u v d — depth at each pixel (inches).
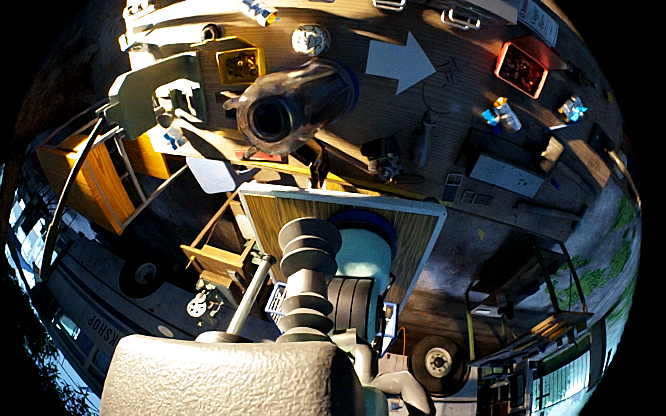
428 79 14.91
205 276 57.06
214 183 50.10
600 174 12.48
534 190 14.42
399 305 27.45
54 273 107.25
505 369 51.36
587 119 10.31
